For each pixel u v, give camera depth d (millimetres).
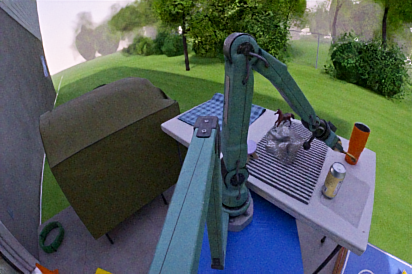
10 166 1143
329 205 525
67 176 813
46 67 5735
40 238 1088
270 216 651
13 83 1701
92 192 945
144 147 1158
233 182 538
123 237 1272
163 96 1236
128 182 1130
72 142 841
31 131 2189
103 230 1038
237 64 369
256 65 383
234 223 602
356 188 549
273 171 700
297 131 914
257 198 732
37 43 4360
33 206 1382
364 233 399
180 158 1280
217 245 380
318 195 570
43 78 4536
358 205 488
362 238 389
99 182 974
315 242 1065
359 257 745
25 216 1107
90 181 927
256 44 361
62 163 783
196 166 170
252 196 745
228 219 573
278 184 641
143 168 1191
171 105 1220
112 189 1051
